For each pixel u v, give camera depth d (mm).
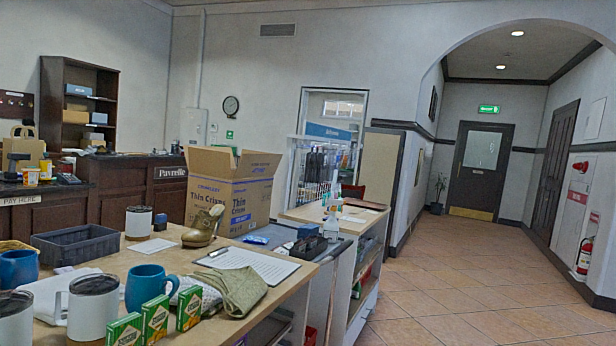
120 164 2634
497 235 6262
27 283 827
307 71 4610
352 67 4348
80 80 4382
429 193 8000
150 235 1356
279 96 4810
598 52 4538
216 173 1553
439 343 2459
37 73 3949
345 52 4375
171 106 5665
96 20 4460
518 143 7204
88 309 652
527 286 3825
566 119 5442
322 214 2113
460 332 2648
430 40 3947
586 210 4031
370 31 4228
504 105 7271
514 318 2999
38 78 3966
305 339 1975
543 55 5391
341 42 4390
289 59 4712
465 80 7531
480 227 6811
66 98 4263
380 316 2747
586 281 3714
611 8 3271
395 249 4235
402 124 4106
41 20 3907
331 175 2166
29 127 2475
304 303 1265
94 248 1064
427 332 2589
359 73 4315
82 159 2493
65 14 4120
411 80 4058
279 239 1668
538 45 4970
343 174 8371
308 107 9163
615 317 3283
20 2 3708
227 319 822
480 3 3718
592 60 4710
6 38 3645
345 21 4352
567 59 5456
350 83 4371
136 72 5102
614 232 3353
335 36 4419
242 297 860
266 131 4931
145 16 5097
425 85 4487
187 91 5503
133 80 5077
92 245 1056
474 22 3751
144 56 5184
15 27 3701
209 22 5243
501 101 7289
